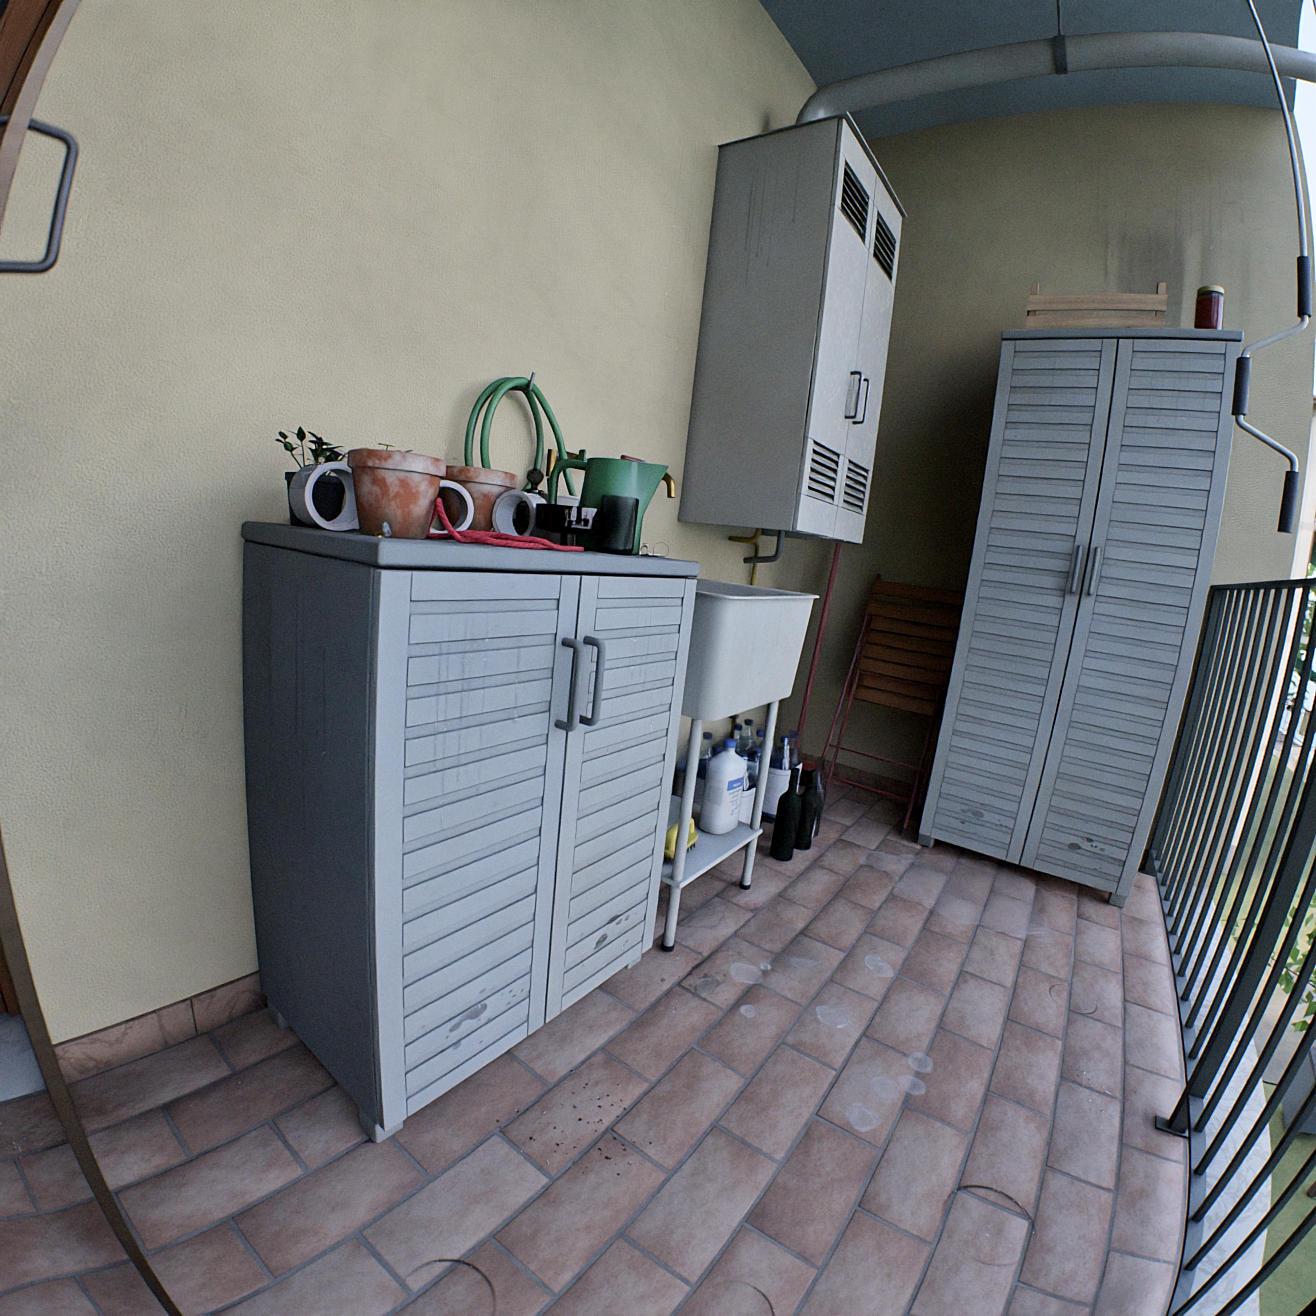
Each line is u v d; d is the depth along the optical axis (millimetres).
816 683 2692
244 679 945
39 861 756
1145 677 1653
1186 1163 828
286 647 839
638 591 1065
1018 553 1841
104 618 792
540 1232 737
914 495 2395
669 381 1716
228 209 804
